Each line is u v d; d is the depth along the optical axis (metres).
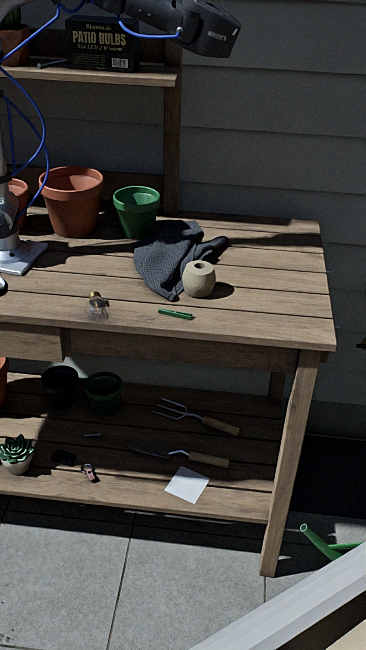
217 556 1.785
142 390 1.996
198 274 1.289
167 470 1.731
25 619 1.620
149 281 1.337
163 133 1.618
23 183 1.534
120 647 1.568
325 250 1.766
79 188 1.572
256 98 1.535
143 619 1.629
